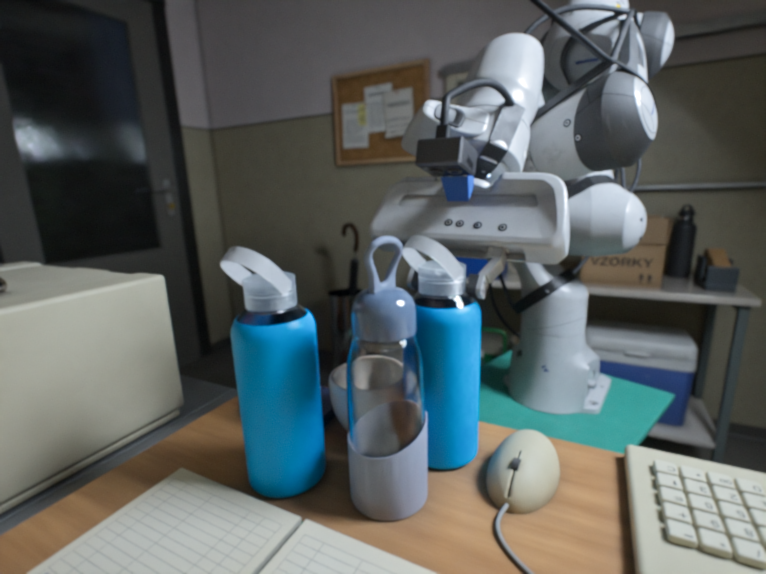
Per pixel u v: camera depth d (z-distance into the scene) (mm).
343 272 2330
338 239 2297
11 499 403
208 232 2599
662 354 1411
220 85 2440
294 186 2355
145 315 509
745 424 1614
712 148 1477
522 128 421
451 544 315
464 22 1759
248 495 373
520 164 418
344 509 353
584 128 428
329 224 2302
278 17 2164
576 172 473
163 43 2230
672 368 1405
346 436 458
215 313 2697
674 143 1524
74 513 358
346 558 295
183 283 2436
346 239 2273
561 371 725
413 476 335
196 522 332
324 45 2079
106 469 462
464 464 397
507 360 962
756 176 1440
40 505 411
